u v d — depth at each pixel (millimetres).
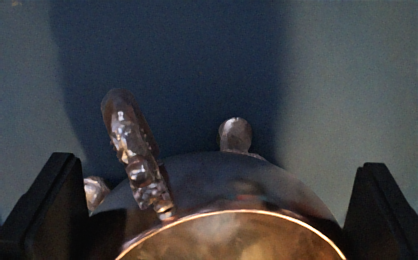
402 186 194
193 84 167
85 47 157
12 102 156
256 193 105
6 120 157
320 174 185
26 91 156
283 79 173
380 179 107
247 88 171
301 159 182
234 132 169
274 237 164
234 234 168
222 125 170
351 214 120
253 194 105
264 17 166
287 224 160
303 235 156
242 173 112
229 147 164
